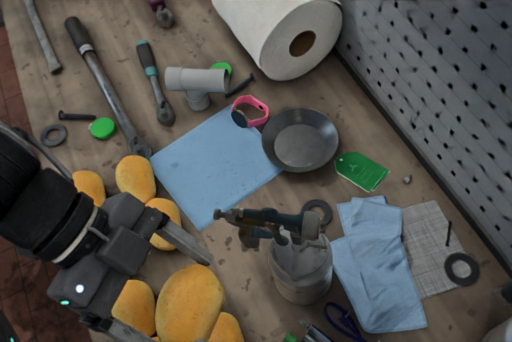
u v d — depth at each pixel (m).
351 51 0.936
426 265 0.766
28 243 0.378
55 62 1.054
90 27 1.114
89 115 0.969
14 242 0.380
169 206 0.799
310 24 0.870
